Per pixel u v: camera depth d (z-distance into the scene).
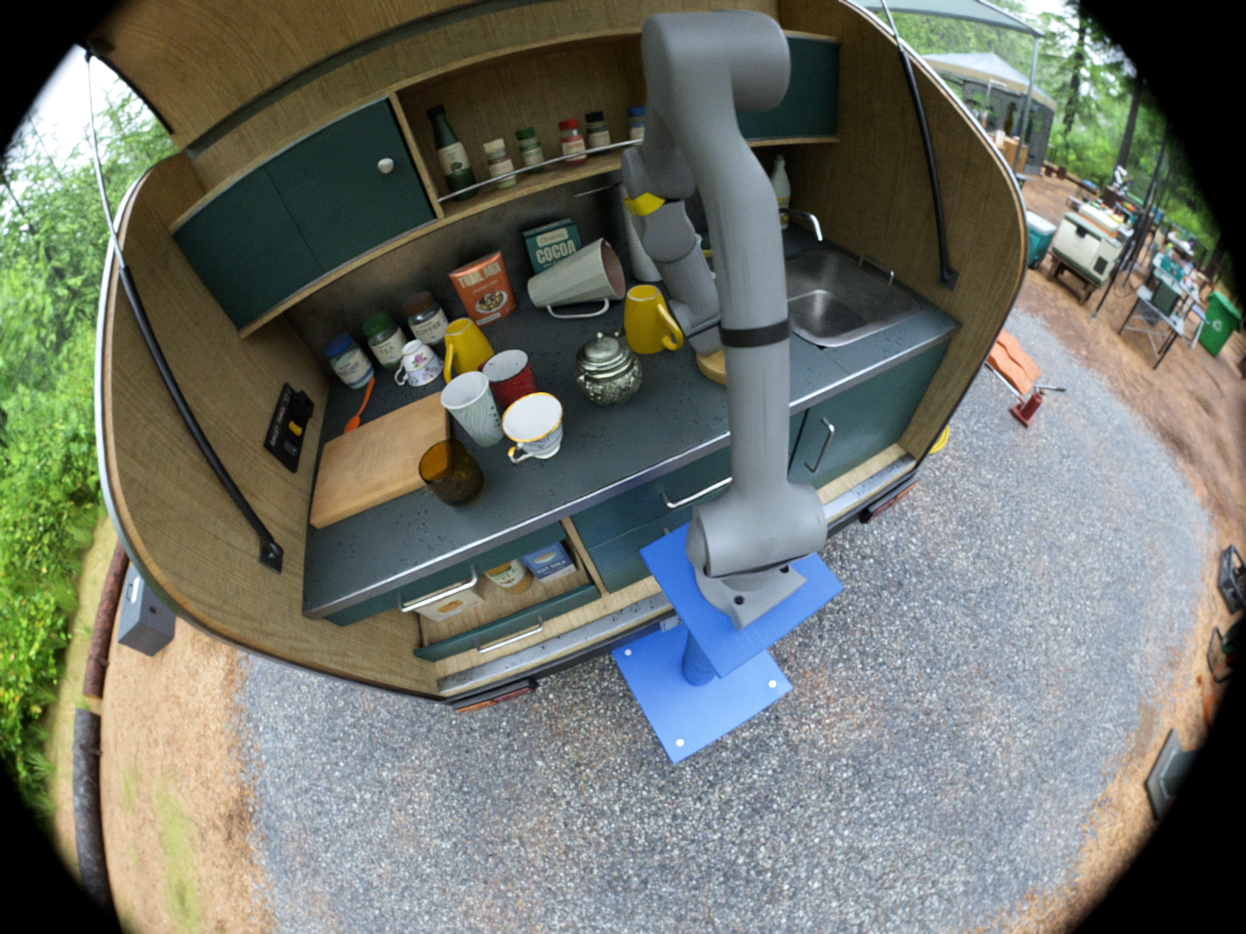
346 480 0.641
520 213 0.818
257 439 0.557
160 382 0.348
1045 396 1.401
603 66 0.607
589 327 0.800
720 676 0.350
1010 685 0.796
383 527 0.589
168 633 1.483
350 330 0.855
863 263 0.810
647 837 0.860
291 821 0.921
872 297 0.793
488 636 0.835
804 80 0.554
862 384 0.642
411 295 0.863
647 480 0.579
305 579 0.554
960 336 0.646
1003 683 0.812
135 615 1.311
